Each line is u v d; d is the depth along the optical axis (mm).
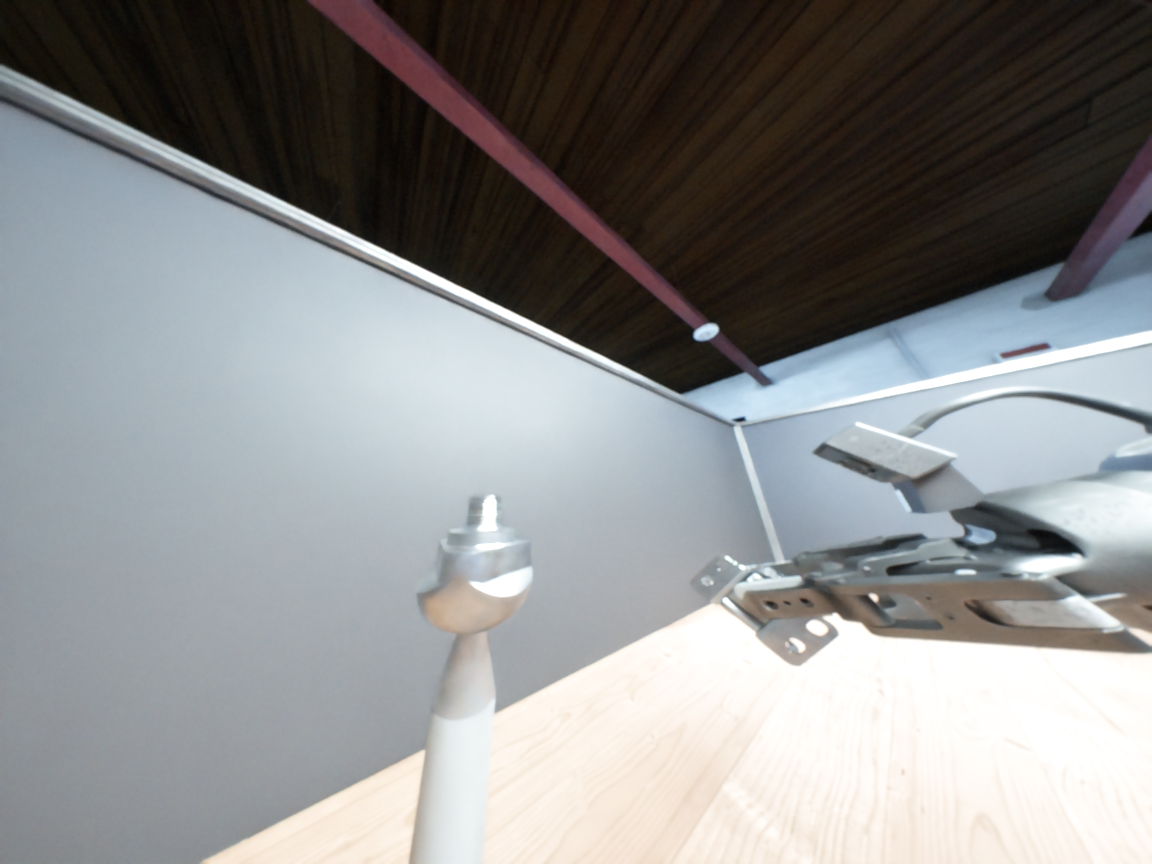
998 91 768
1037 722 259
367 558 245
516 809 182
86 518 168
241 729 177
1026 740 239
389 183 1313
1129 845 166
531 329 474
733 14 743
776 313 1519
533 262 1538
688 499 647
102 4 786
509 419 398
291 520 223
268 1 828
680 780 202
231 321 243
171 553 183
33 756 138
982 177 917
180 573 182
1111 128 785
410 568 262
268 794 175
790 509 873
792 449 906
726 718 261
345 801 186
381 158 1224
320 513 236
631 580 439
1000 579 83
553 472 415
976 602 87
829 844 165
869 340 1485
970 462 623
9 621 145
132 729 155
